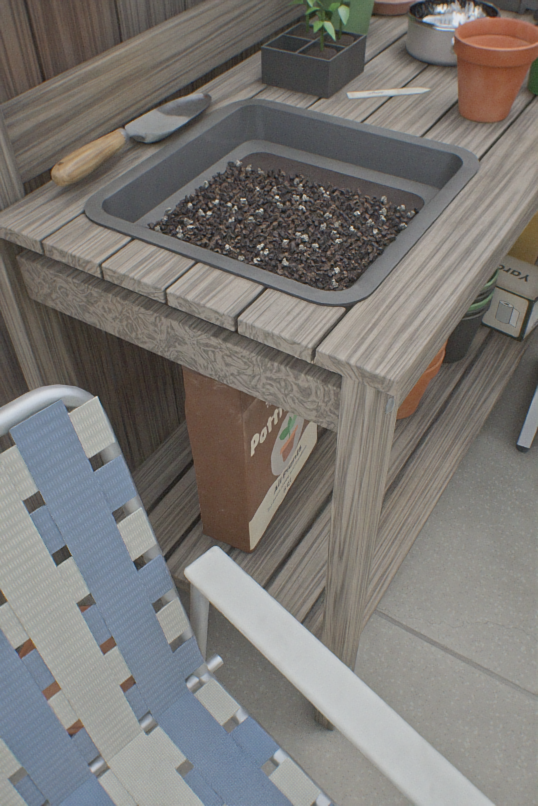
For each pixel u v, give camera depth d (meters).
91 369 1.248
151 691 0.865
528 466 1.656
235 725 1.275
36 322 0.972
